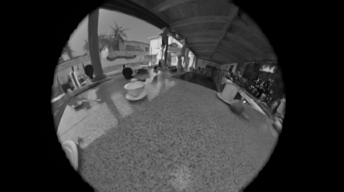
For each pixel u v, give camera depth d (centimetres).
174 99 30.3
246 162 5.5
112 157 8.1
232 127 16.8
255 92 73.7
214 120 20.2
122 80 51.5
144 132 15.4
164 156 10.9
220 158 9.2
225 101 30.6
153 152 11.4
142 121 18.4
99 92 30.6
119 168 6.7
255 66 90.5
